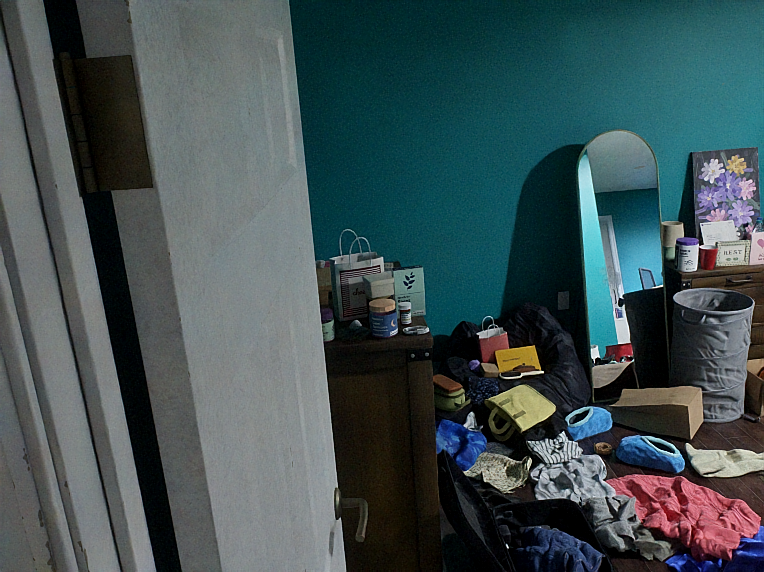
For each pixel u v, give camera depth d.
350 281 2.295
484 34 3.736
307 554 1.042
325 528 1.270
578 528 2.754
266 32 0.983
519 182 3.990
